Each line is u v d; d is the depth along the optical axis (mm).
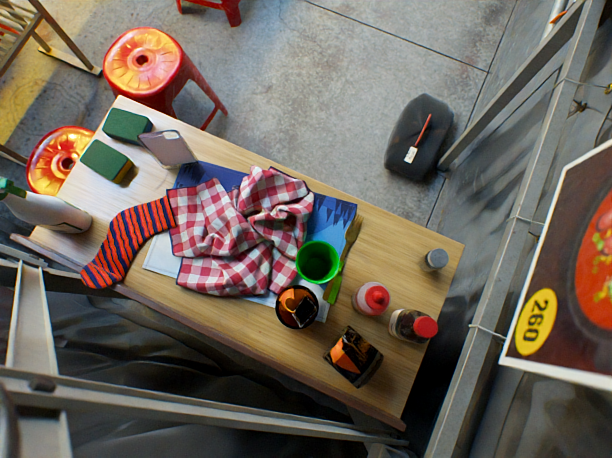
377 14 1998
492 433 624
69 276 1080
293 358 805
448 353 955
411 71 1925
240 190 849
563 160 801
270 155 1826
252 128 1857
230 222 815
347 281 840
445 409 649
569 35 936
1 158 1823
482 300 696
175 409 446
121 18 1993
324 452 1547
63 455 287
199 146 910
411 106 1779
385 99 1891
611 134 1851
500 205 1053
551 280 390
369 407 739
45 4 2012
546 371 337
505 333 723
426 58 1941
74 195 883
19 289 653
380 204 1774
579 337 316
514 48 1653
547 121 764
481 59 1940
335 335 816
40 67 1930
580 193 407
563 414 1578
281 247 819
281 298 759
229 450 1548
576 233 383
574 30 919
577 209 400
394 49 1953
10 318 1652
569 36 938
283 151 1831
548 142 745
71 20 1991
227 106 1882
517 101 1289
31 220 755
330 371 800
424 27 1981
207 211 851
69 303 1675
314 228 864
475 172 1445
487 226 1095
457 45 1958
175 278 842
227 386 1601
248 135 1849
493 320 671
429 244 858
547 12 1396
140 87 1394
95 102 1887
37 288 753
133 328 1652
